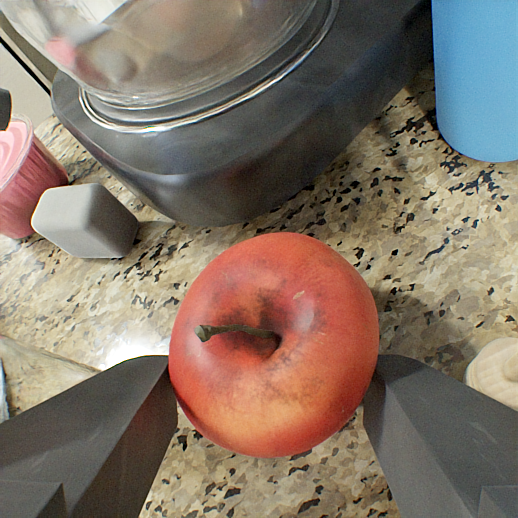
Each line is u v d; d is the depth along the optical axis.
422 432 0.077
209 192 0.151
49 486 0.053
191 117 0.160
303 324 0.100
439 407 0.088
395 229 0.160
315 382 0.093
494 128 0.136
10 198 0.204
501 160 0.152
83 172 0.244
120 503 0.075
